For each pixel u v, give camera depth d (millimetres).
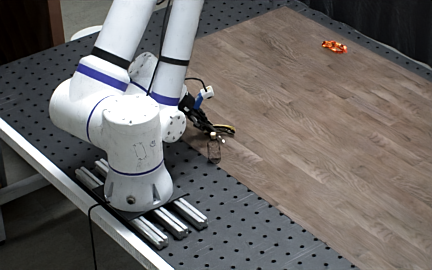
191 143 3548
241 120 3653
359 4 4090
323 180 3347
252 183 3349
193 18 3221
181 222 3201
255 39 4126
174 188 3282
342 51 4009
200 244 3112
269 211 3229
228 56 4024
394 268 2989
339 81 3841
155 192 3213
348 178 3351
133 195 3174
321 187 3317
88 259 4219
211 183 3359
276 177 3370
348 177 3355
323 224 3165
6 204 4540
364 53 4002
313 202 3255
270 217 3204
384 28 4026
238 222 3190
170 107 3278
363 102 3717
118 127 3075
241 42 4111
